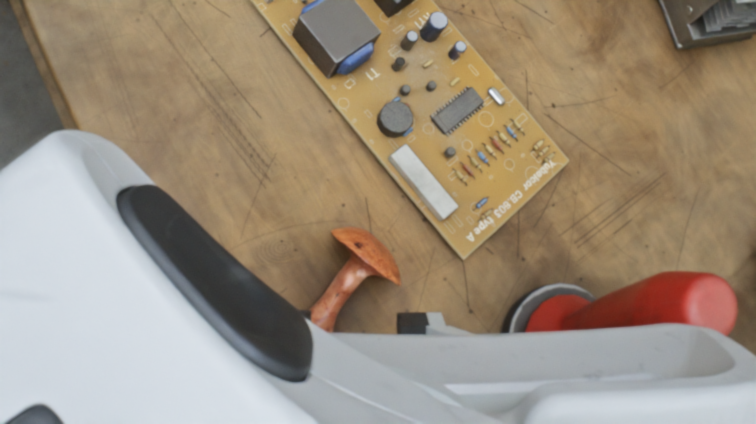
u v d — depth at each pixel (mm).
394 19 393
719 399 132
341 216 345
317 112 365
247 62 367
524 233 363
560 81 408
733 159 415
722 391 134
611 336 193
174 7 370
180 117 346
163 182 330
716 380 139
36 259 80
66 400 74
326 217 343
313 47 361
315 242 336
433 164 362
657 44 437
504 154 374
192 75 357
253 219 334
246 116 355
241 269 99
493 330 336
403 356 182
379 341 192
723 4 398
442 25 379
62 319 77
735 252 387
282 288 322
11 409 75
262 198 339
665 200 391
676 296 239
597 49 424
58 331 77
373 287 333
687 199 395
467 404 143
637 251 373
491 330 336
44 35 346
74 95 337
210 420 72
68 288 78
